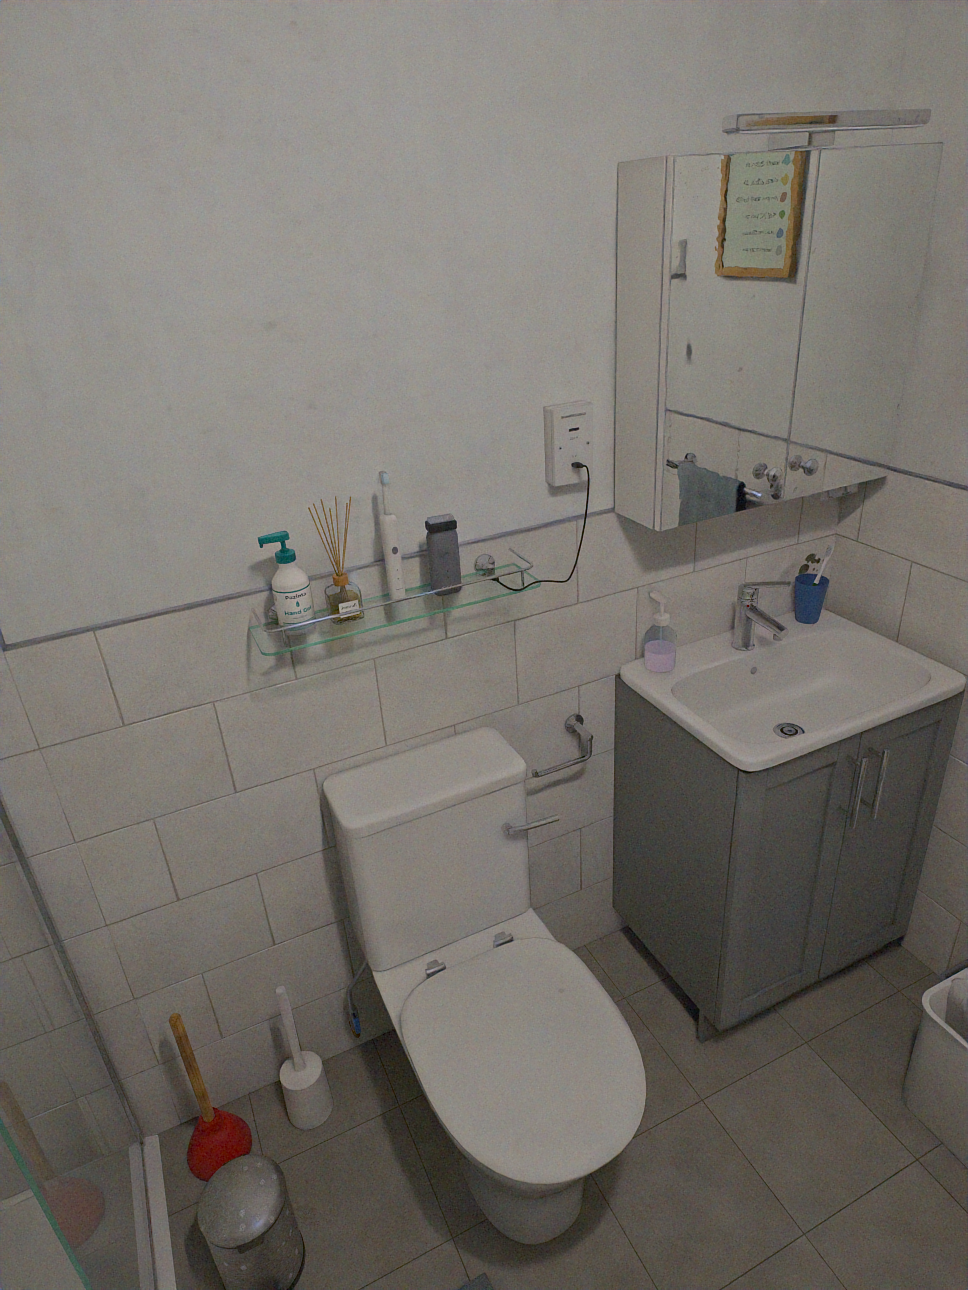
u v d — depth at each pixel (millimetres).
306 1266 1563
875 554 1895
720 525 1816
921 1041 1669
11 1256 1608
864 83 1550
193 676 1429
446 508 1524
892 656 1830
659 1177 1664
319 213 1239
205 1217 1434
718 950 1747
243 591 1415
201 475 1314
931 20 1498
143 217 1145
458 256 1352
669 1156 1699
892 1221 1566
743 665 1854
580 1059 1406
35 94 1045
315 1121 1793
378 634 1554
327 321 1304
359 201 1256
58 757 1383
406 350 1377
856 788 1620
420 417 1433
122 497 1277
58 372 1175
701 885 1744
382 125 1228
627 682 1803
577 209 1407
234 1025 1782
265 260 1232
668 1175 1666
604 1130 1298
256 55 1128
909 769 1760
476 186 1321
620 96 1363
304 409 1343
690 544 1801
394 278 1323
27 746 1354
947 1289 1464
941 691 1663
